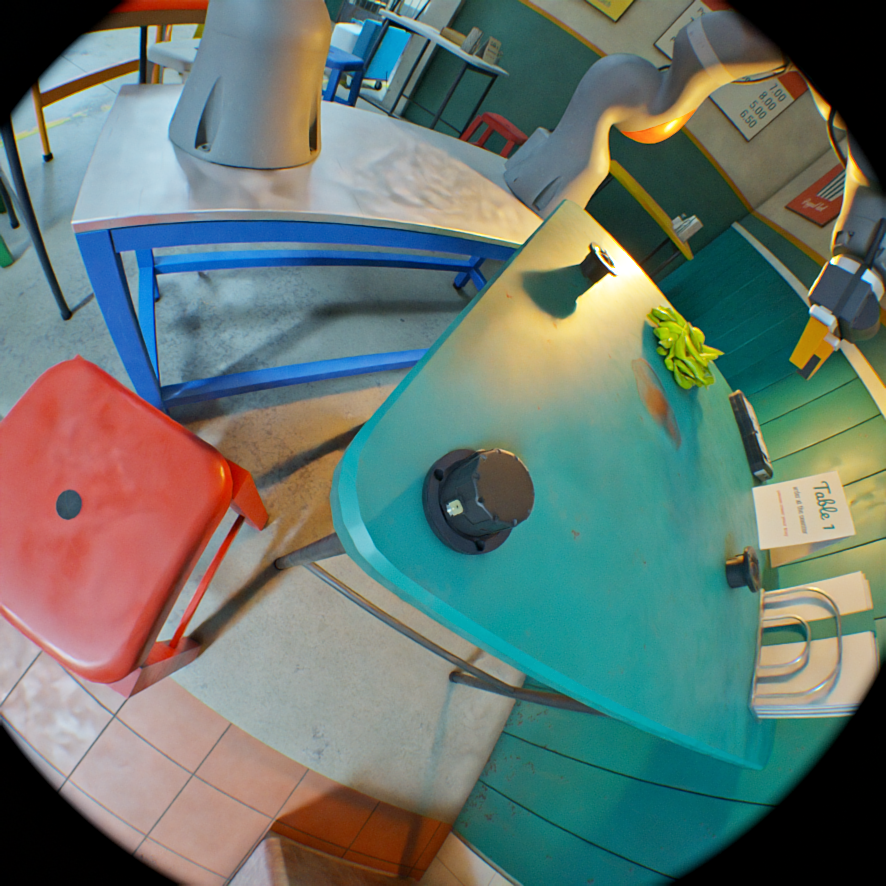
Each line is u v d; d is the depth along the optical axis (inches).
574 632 5.72
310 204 15.35
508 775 24.43
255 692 22.52
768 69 10.52
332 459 34.42
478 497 4.60
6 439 8.81
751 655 9.05
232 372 32.79
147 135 12.25
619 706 5.50
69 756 12.57
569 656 5.45
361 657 27.75
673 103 17.61
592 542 6.87
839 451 18.79
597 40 49.27
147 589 10.12
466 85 70.80
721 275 54.39
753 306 40.65
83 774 12.45
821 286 8.93
